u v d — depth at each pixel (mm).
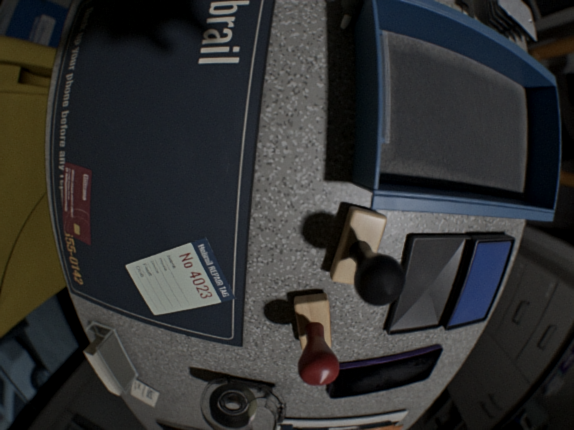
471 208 119
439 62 132
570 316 332
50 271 355
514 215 116
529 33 69
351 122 159
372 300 114
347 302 197
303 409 250
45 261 340
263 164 171
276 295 199
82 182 180
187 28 141
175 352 232
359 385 217
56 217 195
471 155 150
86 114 163
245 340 216
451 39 111
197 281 197
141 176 176
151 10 135
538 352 458
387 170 160
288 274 193
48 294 341
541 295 563
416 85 141
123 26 139
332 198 174
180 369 241
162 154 170
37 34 482
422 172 158
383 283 109
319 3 133
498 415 504
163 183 176
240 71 151
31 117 241
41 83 252
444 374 226
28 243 290
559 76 637
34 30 446
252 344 217
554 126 97
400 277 110
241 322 207
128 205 183
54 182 184
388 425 238
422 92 141
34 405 595
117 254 198
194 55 148
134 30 141
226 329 210
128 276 204
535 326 544
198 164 171
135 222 187
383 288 109
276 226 183
